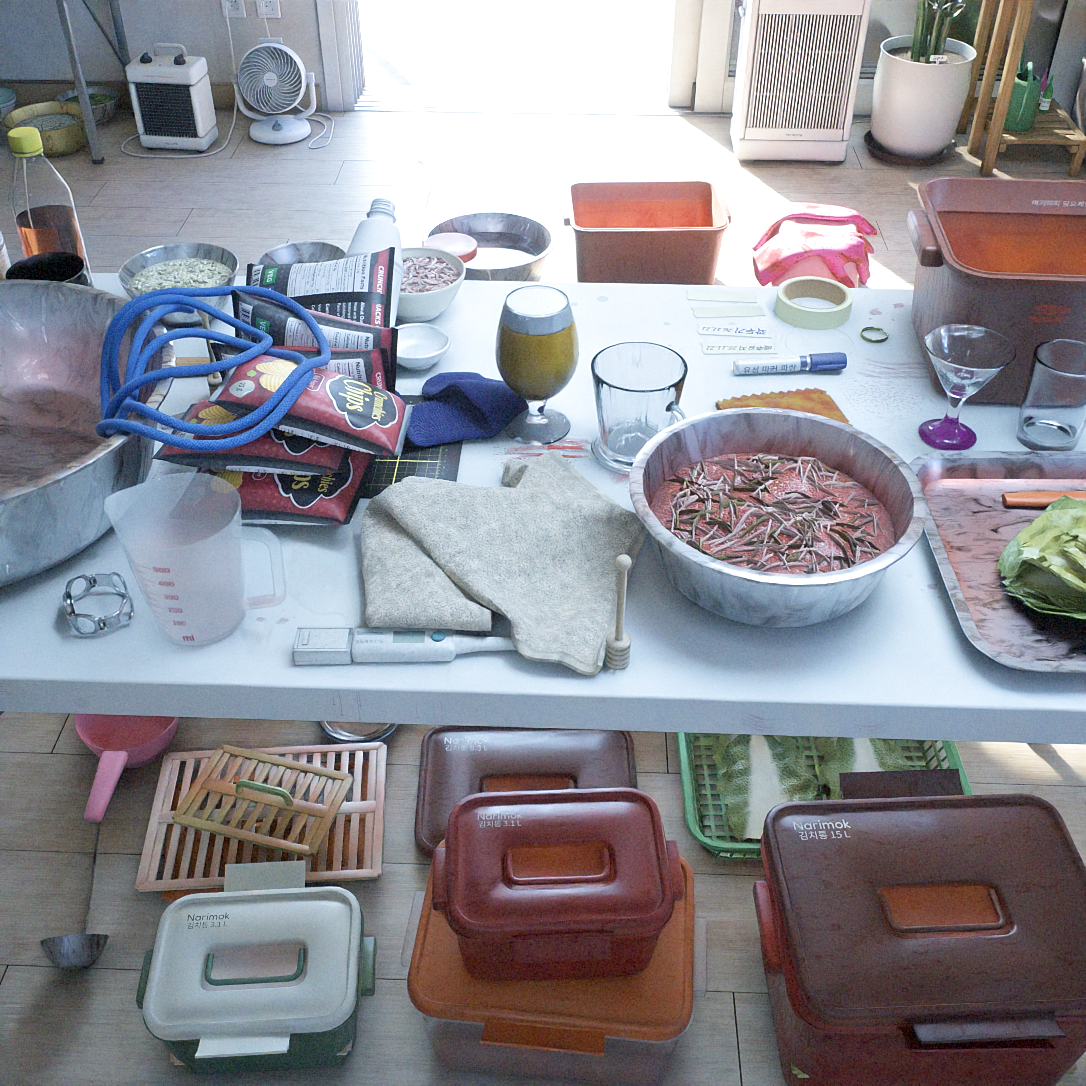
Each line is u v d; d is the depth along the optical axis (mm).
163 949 1474
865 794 1519
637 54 4455
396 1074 1493
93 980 1590
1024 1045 1279
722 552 1028
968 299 1214
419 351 1361
